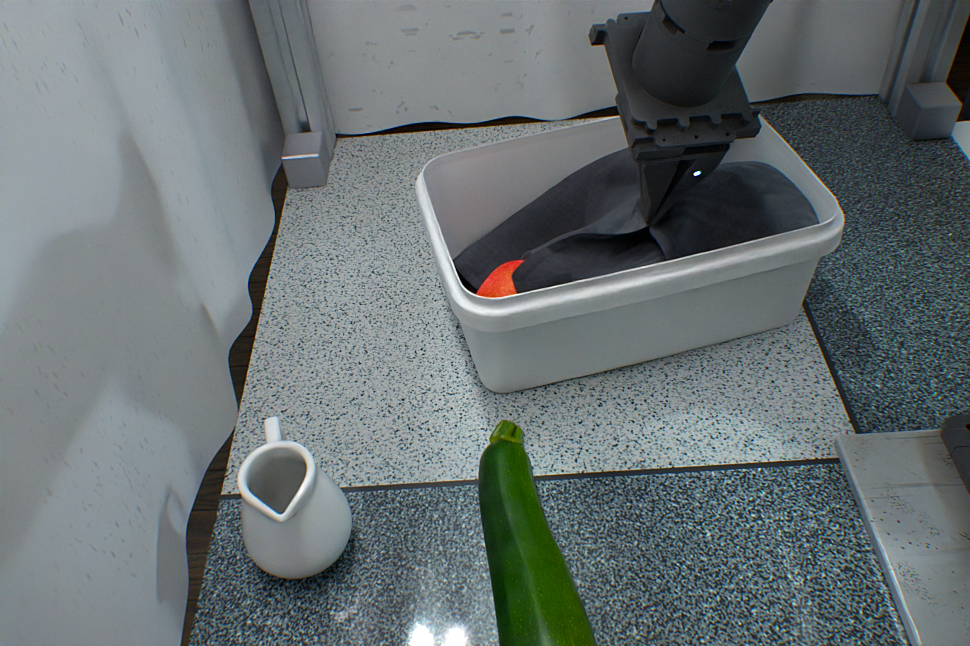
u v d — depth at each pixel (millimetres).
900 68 788
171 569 504
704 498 542
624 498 547
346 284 711
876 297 651
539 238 688
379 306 689
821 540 515
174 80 561
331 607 511
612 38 525
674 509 538
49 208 406
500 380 599
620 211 649
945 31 752
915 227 702
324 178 803
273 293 710
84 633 401
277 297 707
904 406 579
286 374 646
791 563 507
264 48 752
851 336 626
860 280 665
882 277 665
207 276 626
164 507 520
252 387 640
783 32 799
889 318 635
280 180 2171
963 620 464
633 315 577
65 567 387
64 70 415
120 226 468
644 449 572
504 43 810
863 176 753
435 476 571
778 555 511
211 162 644
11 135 378
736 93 517
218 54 648
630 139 510
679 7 451
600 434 583
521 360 586
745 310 605
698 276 552
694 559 514
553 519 540
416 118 869
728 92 517
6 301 358
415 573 522
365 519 552
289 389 635
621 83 514
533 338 571
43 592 371
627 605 497
